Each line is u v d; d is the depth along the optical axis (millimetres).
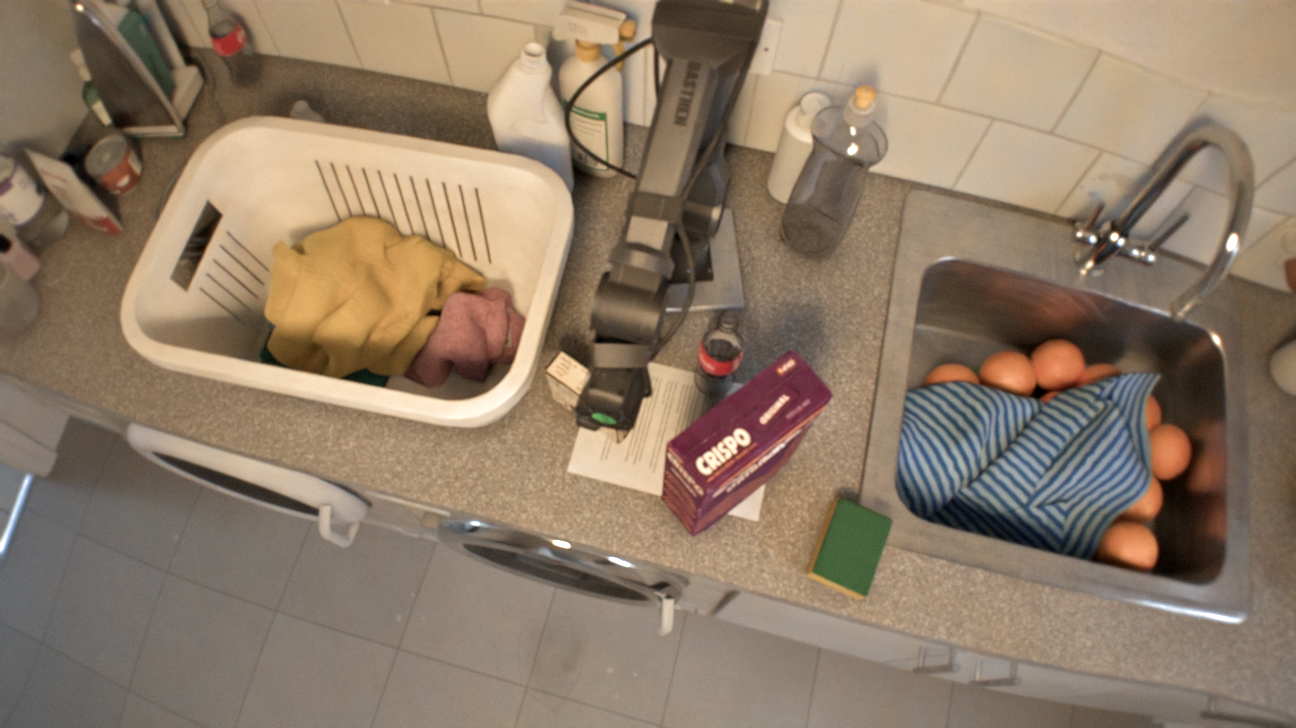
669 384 957
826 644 1479
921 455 1003
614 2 923
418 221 954
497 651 1690
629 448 925
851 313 993
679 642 1693
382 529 1795
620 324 622
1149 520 1052
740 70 600
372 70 1156
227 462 1189
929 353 1156
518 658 1684
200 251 1032
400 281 932
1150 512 967
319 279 872
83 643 1686
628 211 625
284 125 869
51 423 1842
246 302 957
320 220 994
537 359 773
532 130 919
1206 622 831
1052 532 970
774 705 1642
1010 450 1001
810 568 846
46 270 1037
